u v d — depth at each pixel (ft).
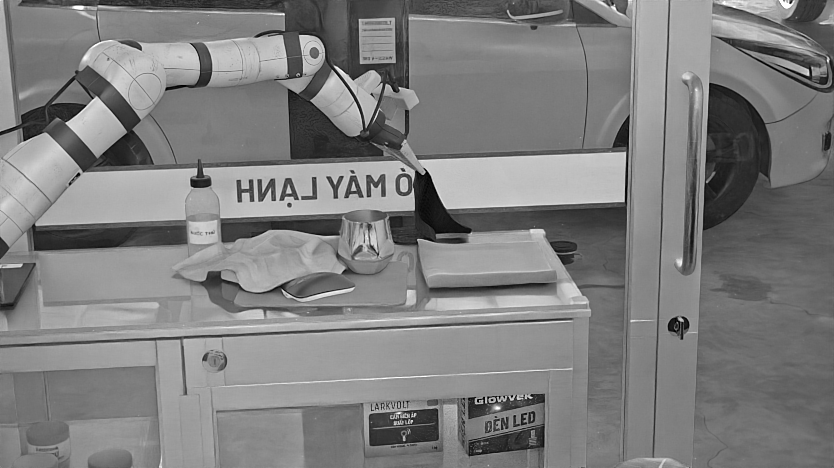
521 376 6.795
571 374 6.816
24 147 6.089
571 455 6.996
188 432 6.698
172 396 6.653
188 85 6.731
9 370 6.554
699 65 7.928
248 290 6.946
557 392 6.836
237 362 6.635
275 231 7.865
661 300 8.315
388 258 7.186
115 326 6.545
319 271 7.213
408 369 6.728
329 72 7.139
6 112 7.616
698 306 8.349
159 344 6.573
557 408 6.861
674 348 8.412
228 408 6.712
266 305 6.765
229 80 6.706
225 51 6.665
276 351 6.638
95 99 6.138
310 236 7.709
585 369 6.869
